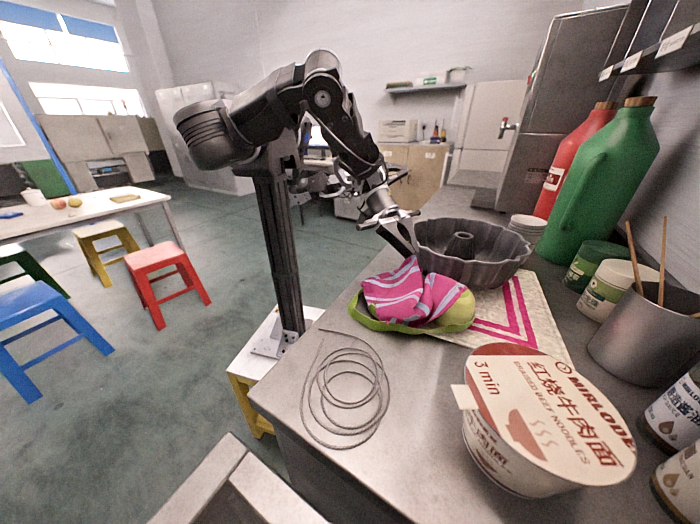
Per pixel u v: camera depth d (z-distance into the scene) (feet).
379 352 1.302
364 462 0.880
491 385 0.799
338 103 1.106
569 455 0.627
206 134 1.247
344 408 1.044
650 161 1.586
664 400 0.871
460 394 0.774
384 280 1.736
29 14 35.014
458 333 1.391
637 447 0.902
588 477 0.587
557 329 1.403
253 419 3.042
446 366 1.220
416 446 0.921
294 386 1.142
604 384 1.120
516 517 0.749
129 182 17.931
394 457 0.892
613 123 1.654
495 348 0.928
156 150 21.771
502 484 0.792
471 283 1.603
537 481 0.669
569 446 0.645
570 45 2.260
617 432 0.671
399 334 1.410
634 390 1.092
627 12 1.854
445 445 0.922
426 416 1.015
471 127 5.693
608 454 0.627
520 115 3.157
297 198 2.639
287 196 2.102
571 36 2.234
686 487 0.687
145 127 20.646
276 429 1.233
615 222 1.804
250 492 0.813
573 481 0.582
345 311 1.591
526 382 0.805
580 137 2.078
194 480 0.843
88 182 16.044
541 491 0.703
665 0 1.492
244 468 0.871
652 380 1.076
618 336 1.117
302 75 1.204
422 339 1.375
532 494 0.740
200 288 5.595
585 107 2.379
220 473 0.859
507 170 2.927
